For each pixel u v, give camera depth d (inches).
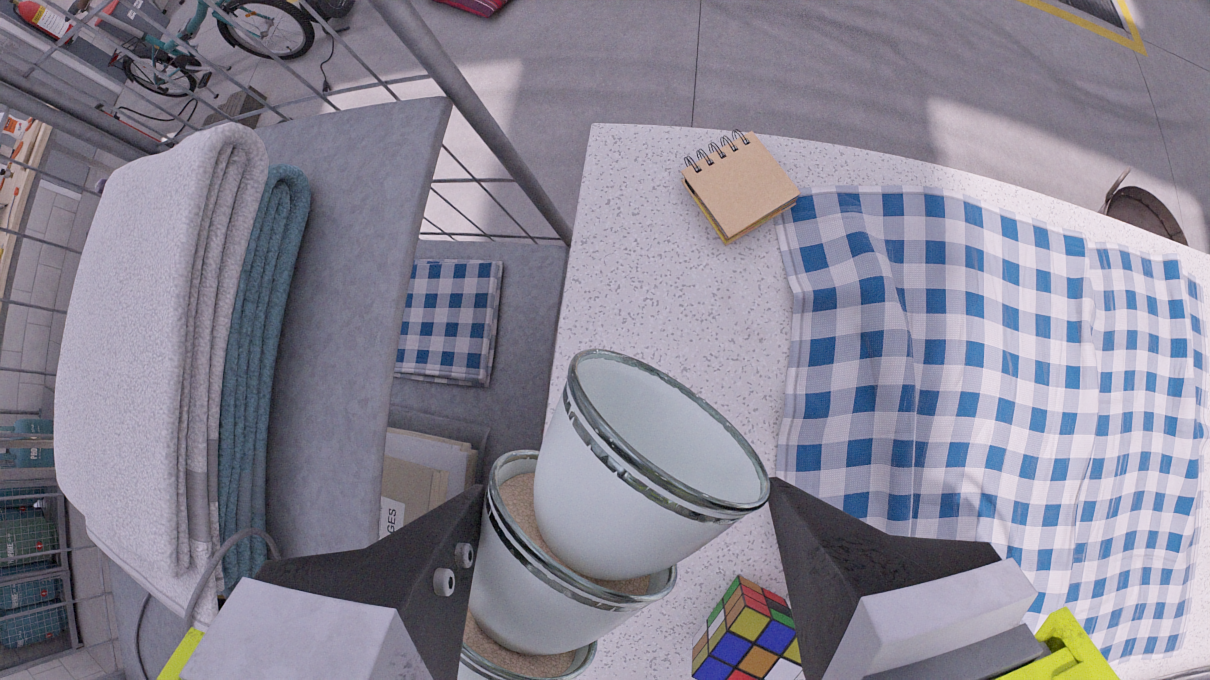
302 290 13.76
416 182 13.48
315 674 2.27
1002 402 14.21
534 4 60.99
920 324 15.10
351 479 12.69
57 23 57.87
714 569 15.33
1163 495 11.86
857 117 51.59
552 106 57.88
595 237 17.34
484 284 29.12
